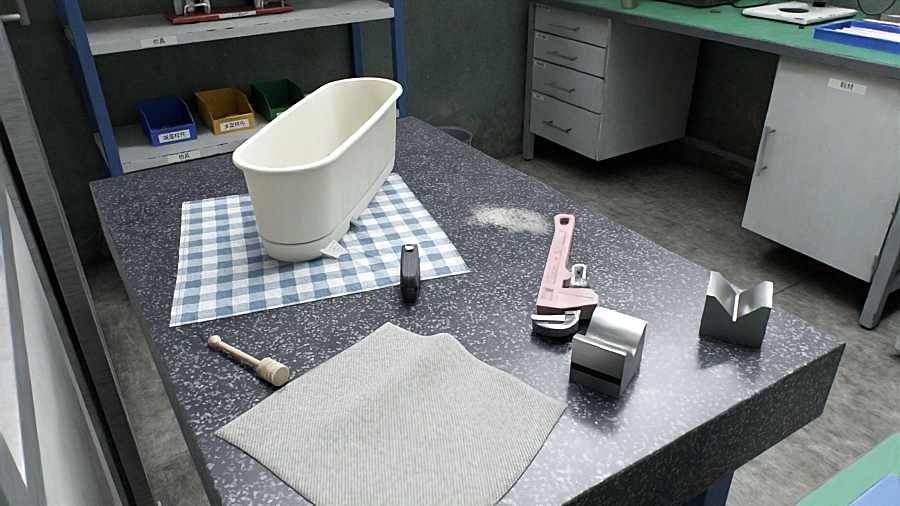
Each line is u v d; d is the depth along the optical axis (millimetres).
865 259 2042
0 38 1000
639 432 580
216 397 627
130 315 2236
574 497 521
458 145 1200
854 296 2271
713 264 2469
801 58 2010
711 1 2570
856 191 2009
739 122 3033
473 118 3219
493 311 744
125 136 2291
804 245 2201
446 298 768
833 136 2022
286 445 571
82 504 743
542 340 696
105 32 2036
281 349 690
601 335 644
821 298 2263
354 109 1109
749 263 2471
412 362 642
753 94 2936
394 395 608
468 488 528
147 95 2406
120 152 2158
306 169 767
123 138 2274
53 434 688
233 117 2287
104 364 1298
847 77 1941
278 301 766
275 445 571
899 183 1899
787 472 1613
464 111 3174
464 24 2980
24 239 1105
